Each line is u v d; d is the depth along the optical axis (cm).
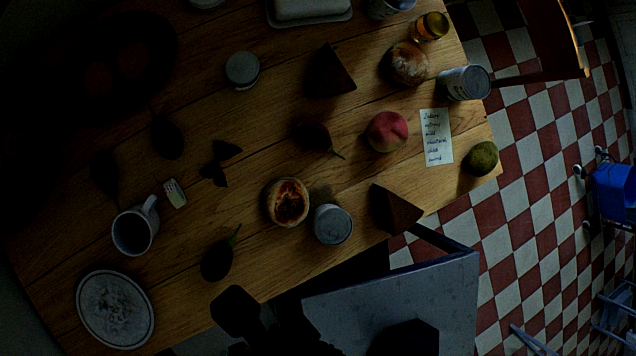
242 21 60.4
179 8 55.6
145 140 59.2
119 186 59.0
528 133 181.1
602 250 231.6
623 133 218.3
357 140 72.7
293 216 68.2
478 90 67.7
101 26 45.4
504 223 186.5
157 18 48.3
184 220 64.6
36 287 54.5
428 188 80.0
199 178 64.2
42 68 47.2
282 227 71.2
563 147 193.2
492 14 160.0
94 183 56.9
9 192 47.7
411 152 77.0
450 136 79.3
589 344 259.0
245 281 70.9
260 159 67.3
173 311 66.9
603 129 206.7
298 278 74.4
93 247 58.9
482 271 187.8
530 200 190.4
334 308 79.0
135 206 56.6
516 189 184.9
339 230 70.6
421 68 67.6
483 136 82.4
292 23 62.7
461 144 80.7
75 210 56.2
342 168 72.8
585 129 198.8
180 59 58.2
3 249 53.7
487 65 164.5
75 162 54.6
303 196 68.1
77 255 57.7
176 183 61.6
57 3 37.1
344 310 79.9
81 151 54.7
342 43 67.5
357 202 75.3
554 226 202.5
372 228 77.5
